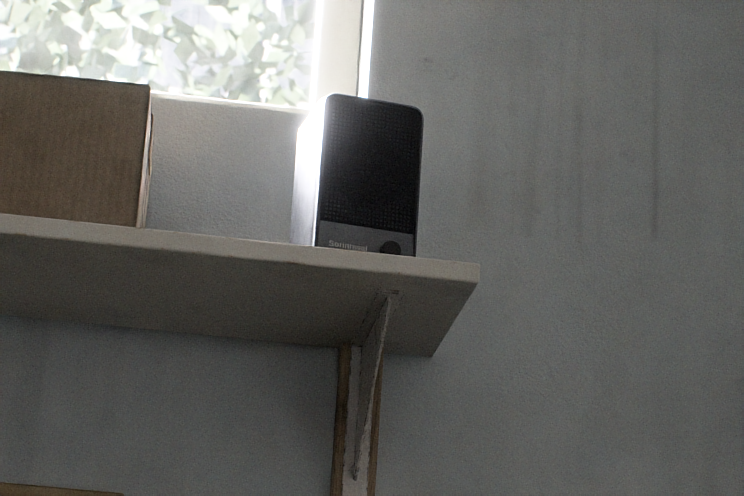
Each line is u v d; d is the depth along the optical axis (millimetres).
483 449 2037
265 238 2072
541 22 2194
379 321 1914
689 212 2151
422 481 2018
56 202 1821
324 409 2025
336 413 2014
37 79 1856
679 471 2060
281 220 2080
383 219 1913
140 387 2005
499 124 2149
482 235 2108
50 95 1852
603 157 2155
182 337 2027
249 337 2029
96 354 2008
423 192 2113
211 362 2023
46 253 1827
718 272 2134
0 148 1832
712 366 2101
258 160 2097
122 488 1971
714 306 2122
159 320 1993
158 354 2018
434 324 1955
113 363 2008
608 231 2130
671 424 2075
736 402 2092
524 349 2076
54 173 1829
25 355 1997
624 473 2051
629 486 2048
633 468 2054
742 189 2168
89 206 1823
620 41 2201
